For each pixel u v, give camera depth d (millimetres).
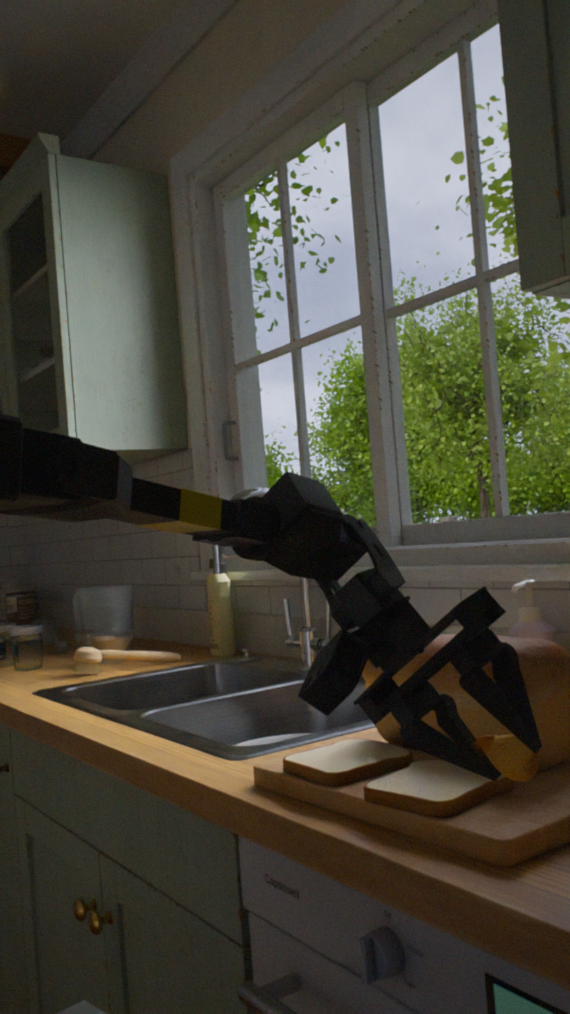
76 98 2478
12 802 1737
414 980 753
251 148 2010
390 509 1720
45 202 2147
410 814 756
